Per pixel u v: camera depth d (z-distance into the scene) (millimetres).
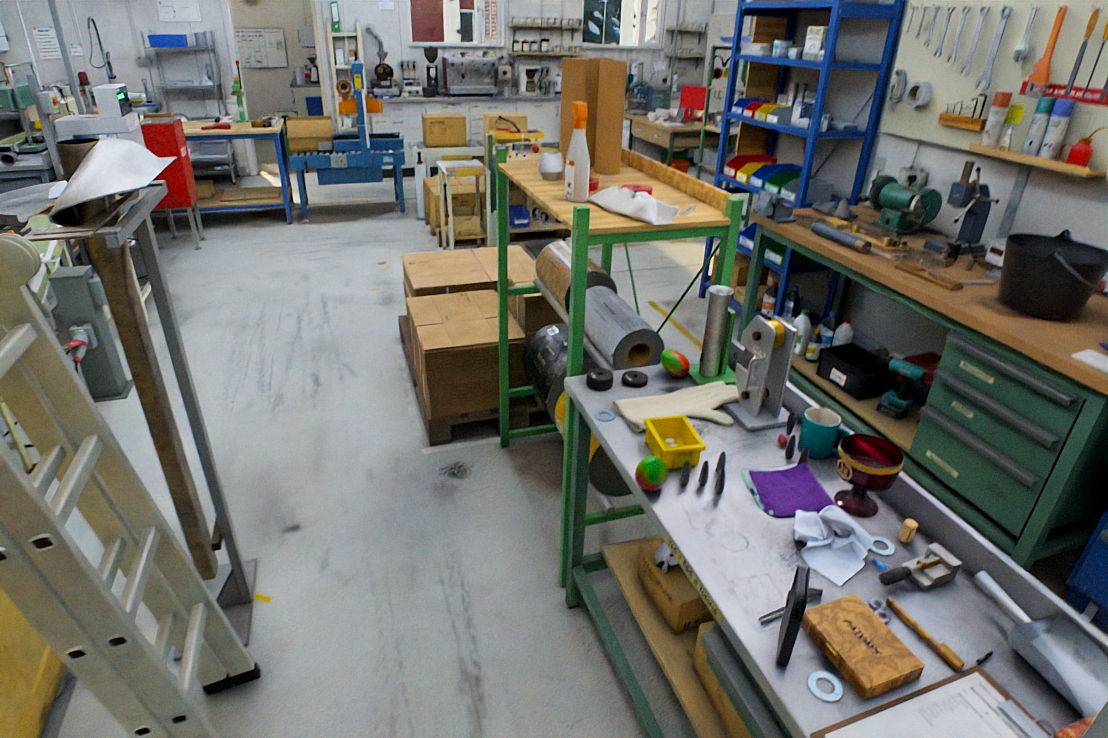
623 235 1684
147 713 1378
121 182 1350
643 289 4750
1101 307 2306
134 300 1596
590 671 1942
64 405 1342
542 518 2542
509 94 7776
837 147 3725
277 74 10177
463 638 2036
